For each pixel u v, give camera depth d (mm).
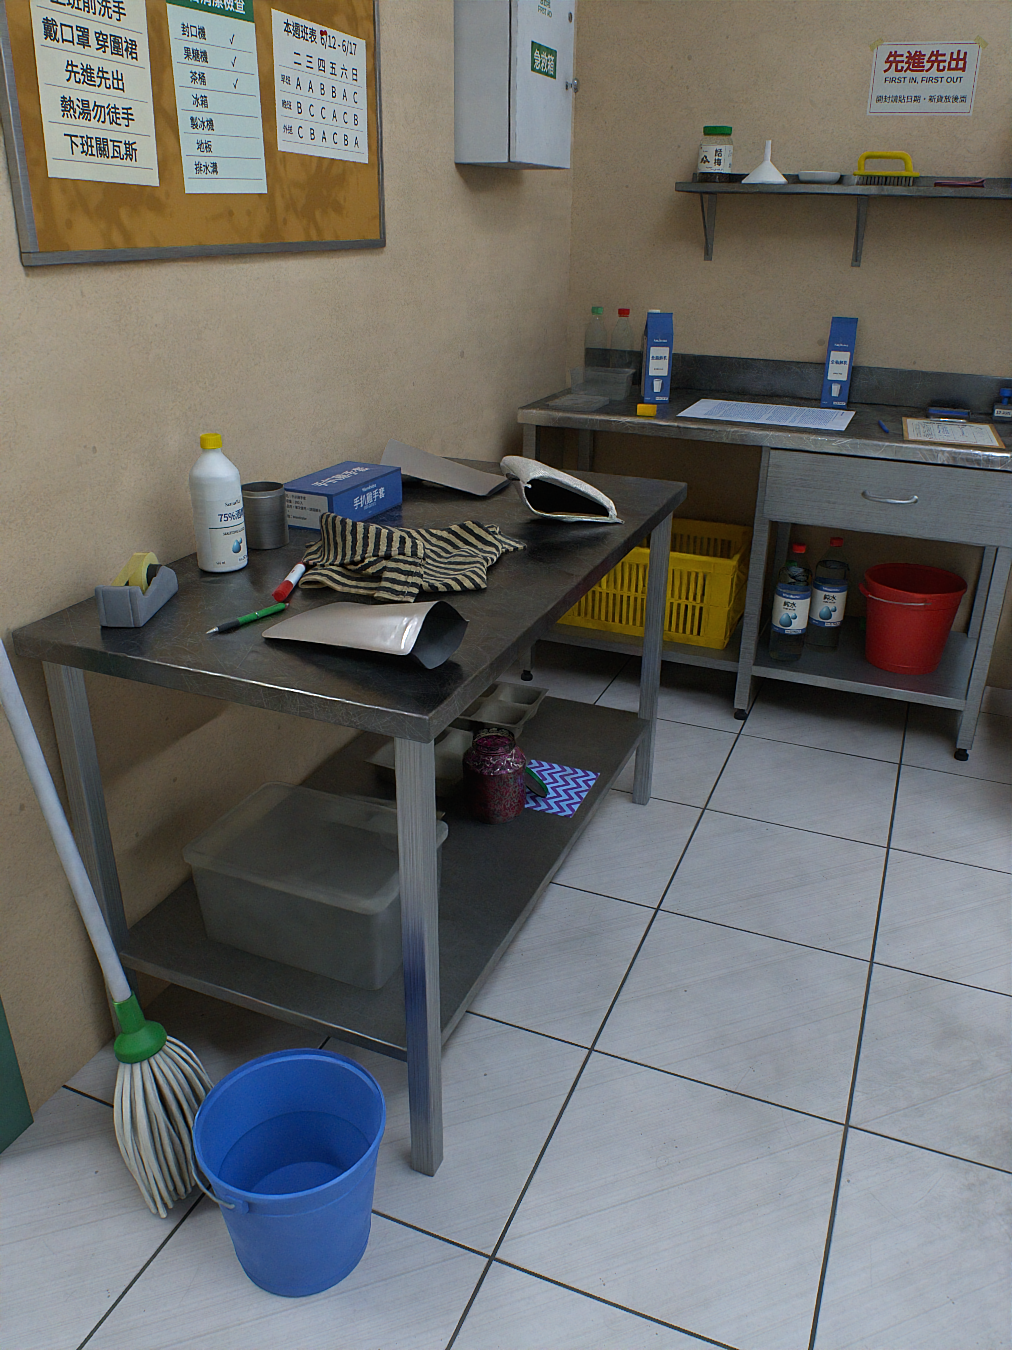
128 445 1517
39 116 1254
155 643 1315
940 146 2596
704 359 3000
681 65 2754
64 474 1413
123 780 1632
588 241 3028
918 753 2671
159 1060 1376
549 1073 1658
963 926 2014
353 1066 1378
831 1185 1465
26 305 1303
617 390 3005
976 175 2590
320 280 1899
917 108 2583
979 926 2014
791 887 2130
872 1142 1535
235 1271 1330
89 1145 1509
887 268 2751
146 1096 1365
